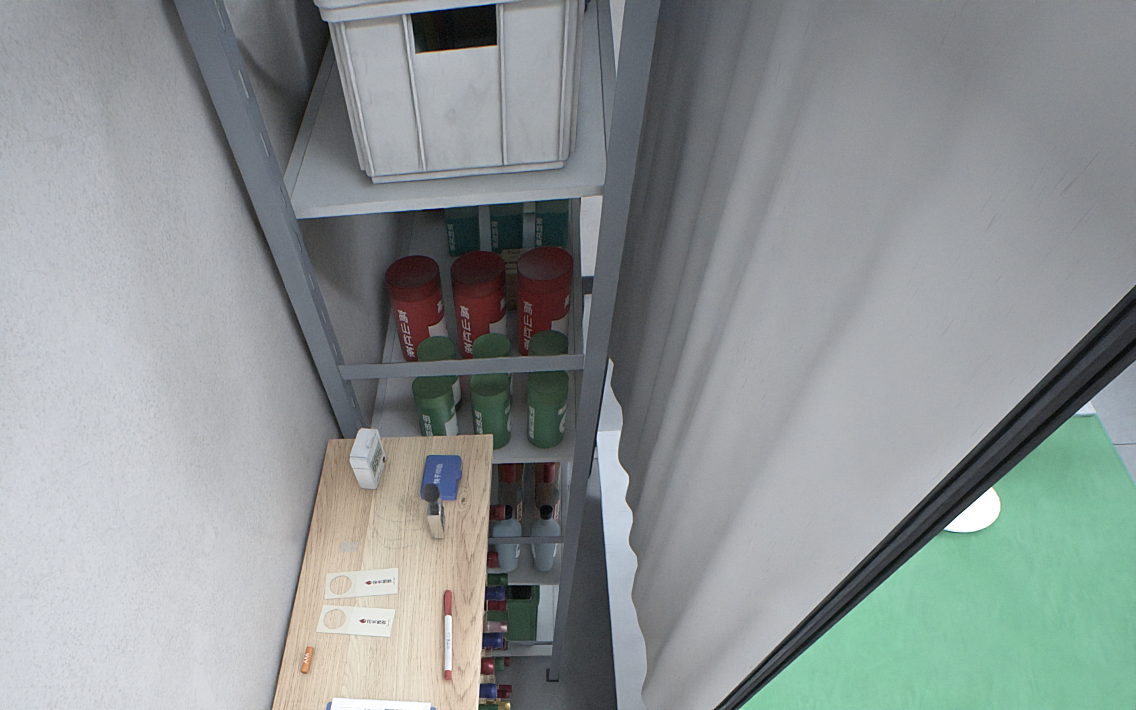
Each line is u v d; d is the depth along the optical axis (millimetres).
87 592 455
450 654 757
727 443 662
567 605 1536
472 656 762
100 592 469
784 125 508
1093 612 1069
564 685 2054
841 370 405
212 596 634
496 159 674
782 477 499
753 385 587
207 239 611
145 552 522
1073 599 1083
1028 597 1093
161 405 541
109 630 480
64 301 427
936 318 327
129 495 500
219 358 639
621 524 2031
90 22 447
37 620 409
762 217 543
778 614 520
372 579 826
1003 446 298
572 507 1152
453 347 1040
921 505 359
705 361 732
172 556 562
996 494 1190
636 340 1205
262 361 740
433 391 1001
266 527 760
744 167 581
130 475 501
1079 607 1075
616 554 1983
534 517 1511
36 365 404
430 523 807
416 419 1153
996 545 1143
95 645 464
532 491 1634
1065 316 245
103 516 470
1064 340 246
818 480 457
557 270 1038
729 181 645
